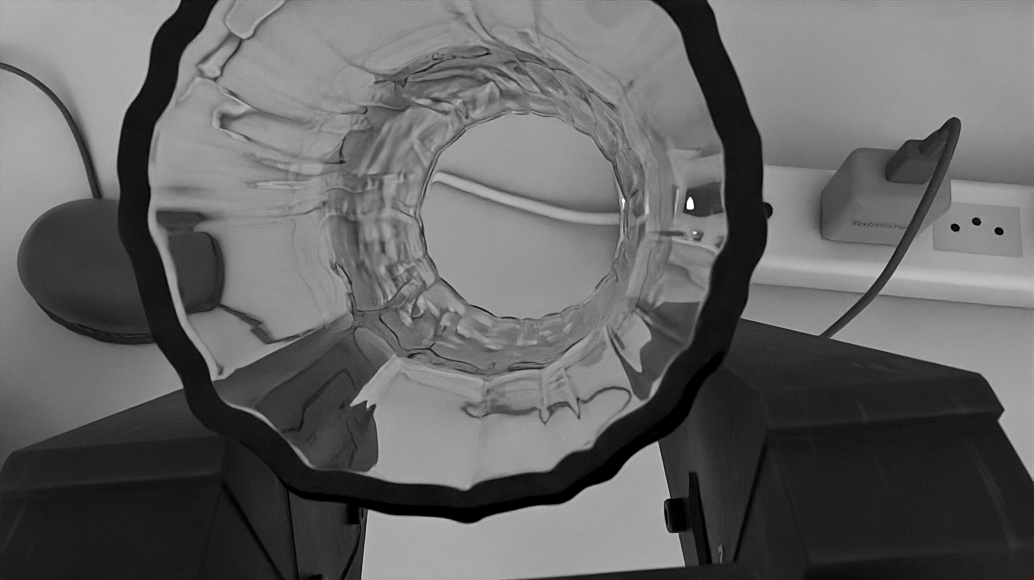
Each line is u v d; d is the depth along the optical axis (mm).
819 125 417
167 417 100
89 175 434
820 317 387
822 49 430
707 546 120
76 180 438
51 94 446
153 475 85
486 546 366
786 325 387
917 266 356
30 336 412
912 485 80
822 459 83
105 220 393
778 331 123
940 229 360
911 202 317
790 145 415
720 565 72
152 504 85
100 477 85
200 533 82
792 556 80
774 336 119
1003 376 372
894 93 420
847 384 87
